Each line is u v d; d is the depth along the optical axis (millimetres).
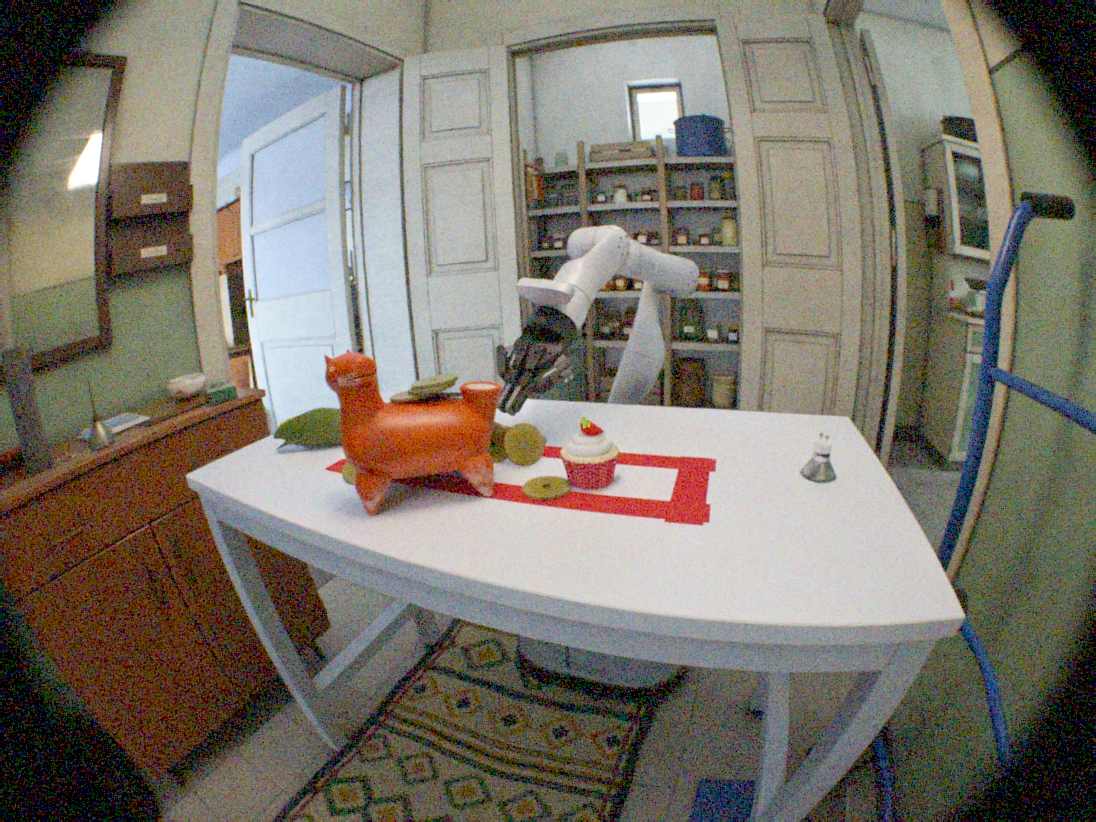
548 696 1010
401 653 1161
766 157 1334
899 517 375
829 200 1260
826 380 1441
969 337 1593
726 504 459
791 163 1287
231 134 3724
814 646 284
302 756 744
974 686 373
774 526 406
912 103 1672
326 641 1177
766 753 572
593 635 355
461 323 1854
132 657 496
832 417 686
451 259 1784
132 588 541
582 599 337
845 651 275
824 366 1428
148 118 653
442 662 1129
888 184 1229
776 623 282
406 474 480
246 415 856
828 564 333
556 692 1022
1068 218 224
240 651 777
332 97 1668
